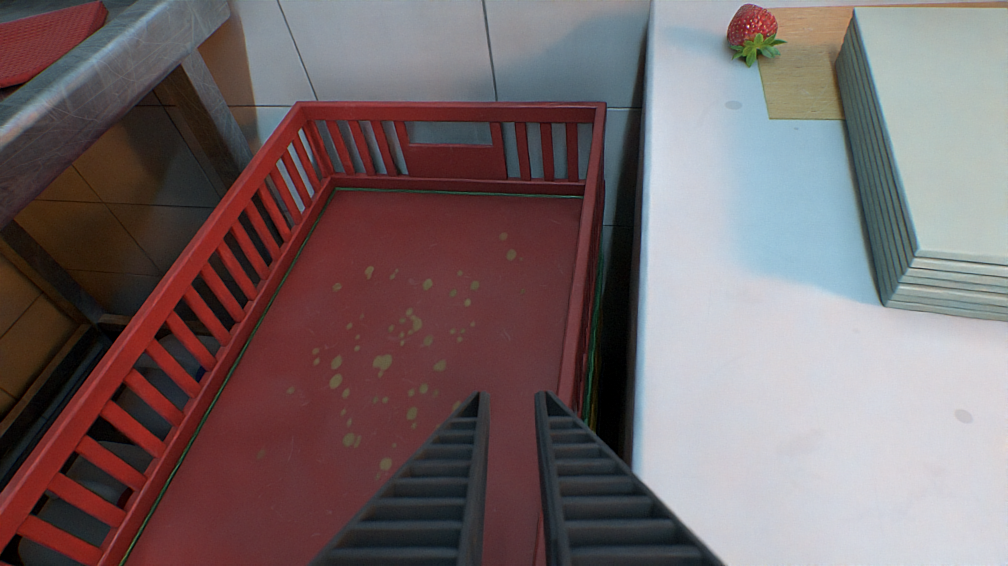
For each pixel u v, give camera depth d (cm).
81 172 98.2
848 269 31.6
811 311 30.1
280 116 81.3
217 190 95.4
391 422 57.4
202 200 98.0
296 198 93.4
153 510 54.2
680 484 24.9
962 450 24.5
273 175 69.9
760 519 23.6
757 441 25.8
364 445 56.1
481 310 65.8
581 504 12.1
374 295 69.1
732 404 27.1
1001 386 26.2
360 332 65.6
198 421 59.3
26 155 45.8
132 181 97.6
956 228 27.0
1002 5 48.3
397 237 75.6
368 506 12.0
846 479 24.3
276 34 71.7
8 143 44.4
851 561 22.2
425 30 67.7
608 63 66.7
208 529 52.2
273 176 70.0
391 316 66.6
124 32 54.4
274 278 70.7
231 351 63.7
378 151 82.9
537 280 67.9
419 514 12.2
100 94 51.8
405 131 74.6
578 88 69.8
